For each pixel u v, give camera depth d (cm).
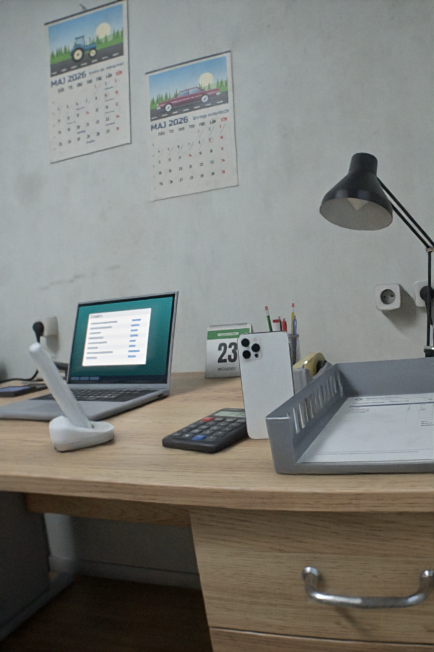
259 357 58.6
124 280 131.3
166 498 45.3
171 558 133.5
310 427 60.4
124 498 46.4
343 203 86.2
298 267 120.5
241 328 114.3
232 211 123.4
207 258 125.5
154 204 128.1
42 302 138.2
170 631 112.3
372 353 117.9
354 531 43.5
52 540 143.1
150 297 100.7
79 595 129.0
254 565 45.9
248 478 45.9
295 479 44.9
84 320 104.9
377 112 114.5
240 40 120.7
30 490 49.1
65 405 58.1
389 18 112.5
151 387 94.2
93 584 134.6
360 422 61.6
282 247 121.1
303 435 57.1
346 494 41.4
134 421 72.7
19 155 137.7
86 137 131.6
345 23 114.8
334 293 119.0
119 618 118.1
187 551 132.2
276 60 119.0
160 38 125.6
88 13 129.8
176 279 127.7
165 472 48.6
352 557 43.7
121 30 127.7
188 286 127.0
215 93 122.6
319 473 45.6
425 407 66.2
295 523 44.7
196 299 126.7
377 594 43.4
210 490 44.1
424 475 43.1
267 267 122.2
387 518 42.8
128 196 129.7
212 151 123.5
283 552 45.1
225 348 113.8
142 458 53.7
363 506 41.1
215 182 123.8
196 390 97.4
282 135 119.6
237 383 102.6
